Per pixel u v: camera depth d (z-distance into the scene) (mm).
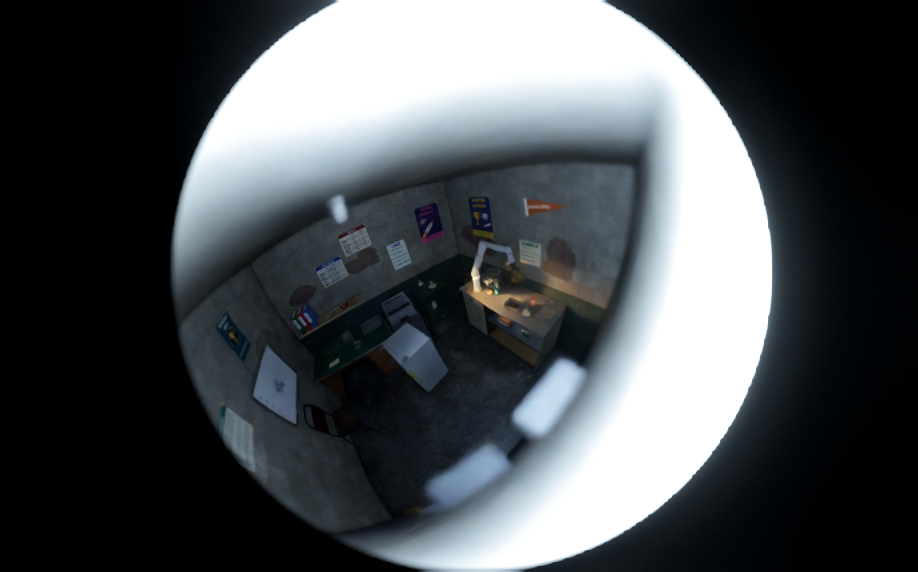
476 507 114
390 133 229
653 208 220
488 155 759
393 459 1029
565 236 1465
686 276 65
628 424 56
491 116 243
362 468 799
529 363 1996
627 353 169
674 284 87
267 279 1118
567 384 571
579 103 148
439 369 2005
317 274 1660
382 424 1452
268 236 513
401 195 2158
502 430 1352
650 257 213
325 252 1677
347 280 1987
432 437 1343
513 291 2214
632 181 747
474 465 361
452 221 2882
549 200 1421
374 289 2308
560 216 1412
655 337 97
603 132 260
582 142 416
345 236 1814
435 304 2592
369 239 2057
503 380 1946
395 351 1640
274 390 576
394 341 1772
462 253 3128
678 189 80
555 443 198
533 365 1947
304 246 1449
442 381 2057
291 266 1367
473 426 1448
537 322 1678
